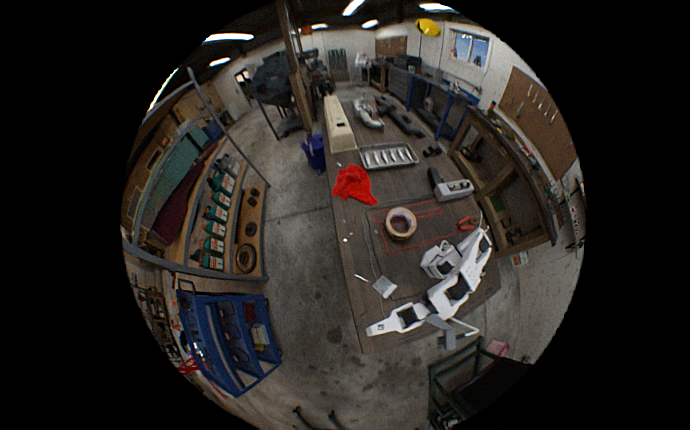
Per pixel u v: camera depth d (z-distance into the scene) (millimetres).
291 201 1480
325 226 1340
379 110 717
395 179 546
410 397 476
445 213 475
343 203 515
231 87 2123
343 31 1485
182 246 355
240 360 433
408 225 461
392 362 772
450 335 118
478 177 1252
